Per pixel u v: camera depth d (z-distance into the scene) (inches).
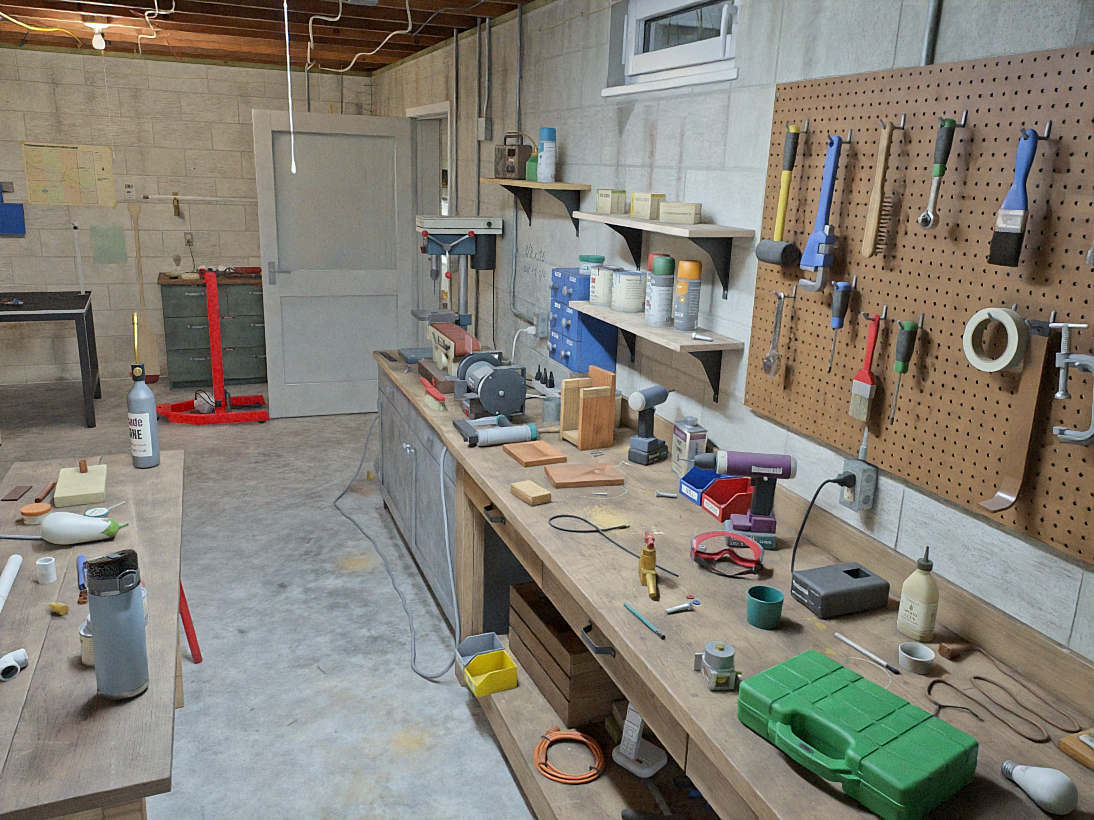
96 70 249.25
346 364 239.90
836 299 74.95
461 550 114.54
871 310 73.79
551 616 116.58
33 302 223.33
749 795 50.80
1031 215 59.39
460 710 114.38
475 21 176.49
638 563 77.82
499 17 160.57
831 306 78.42
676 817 86.05
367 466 202.93
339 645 128.57
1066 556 59.77
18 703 58.52
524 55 148.79
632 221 98.38
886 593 70.88
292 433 225.11
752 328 89.92
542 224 146.14
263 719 111.49
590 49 124.20
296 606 139.24
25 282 256.35
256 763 103.55
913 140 68.45
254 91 264.85
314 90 270.69
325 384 238.90
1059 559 60.27
